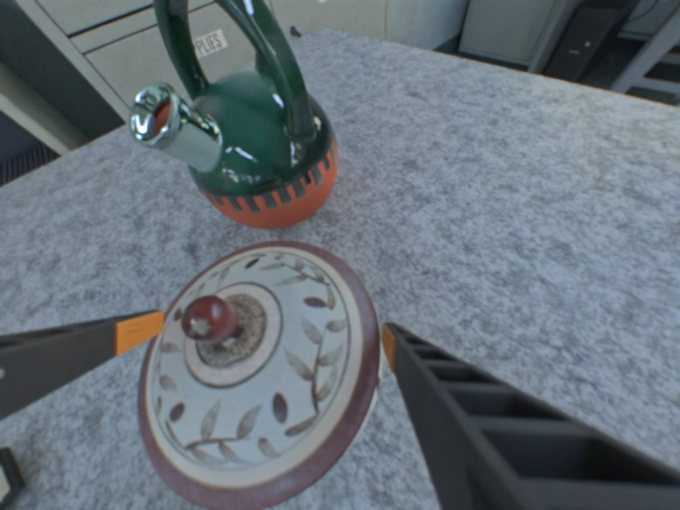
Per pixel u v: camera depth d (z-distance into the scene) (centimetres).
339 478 13.6
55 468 15.8
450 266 19.4
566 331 15.9
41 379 5.8
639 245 18.2
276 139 15.2
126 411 17.0
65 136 61.6
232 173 15.5
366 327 9.5
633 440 12.8
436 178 24.6
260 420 7.3
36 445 16.7
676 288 16.3
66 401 18.0
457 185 23.7
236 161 15.2
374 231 22.2
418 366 5.4
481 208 21.9
